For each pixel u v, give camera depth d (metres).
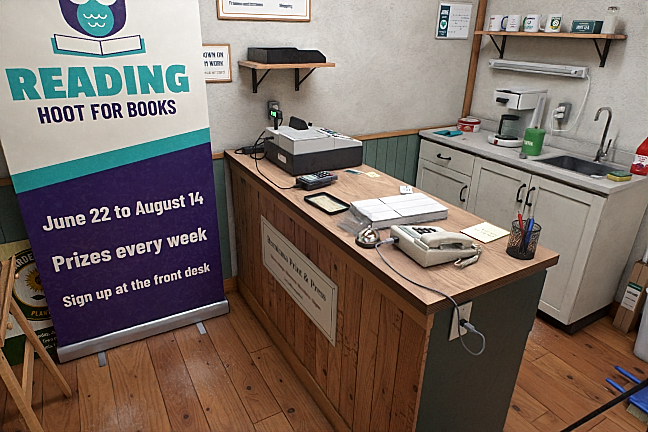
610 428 1.843
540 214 2.359
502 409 1.600
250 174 2.067
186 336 2.323
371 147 2.889
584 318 2.425
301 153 1.961
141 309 2.254
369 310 1.395
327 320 1.671
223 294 2.480
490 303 1.280
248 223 2.328
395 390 1.347
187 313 2.382
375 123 2.844
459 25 2.894
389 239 1.340
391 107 2.864
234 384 2.021
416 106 2.971
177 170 2.094
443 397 1.341
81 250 1.998
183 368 2.108
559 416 1.895
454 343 1.258
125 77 1.842
